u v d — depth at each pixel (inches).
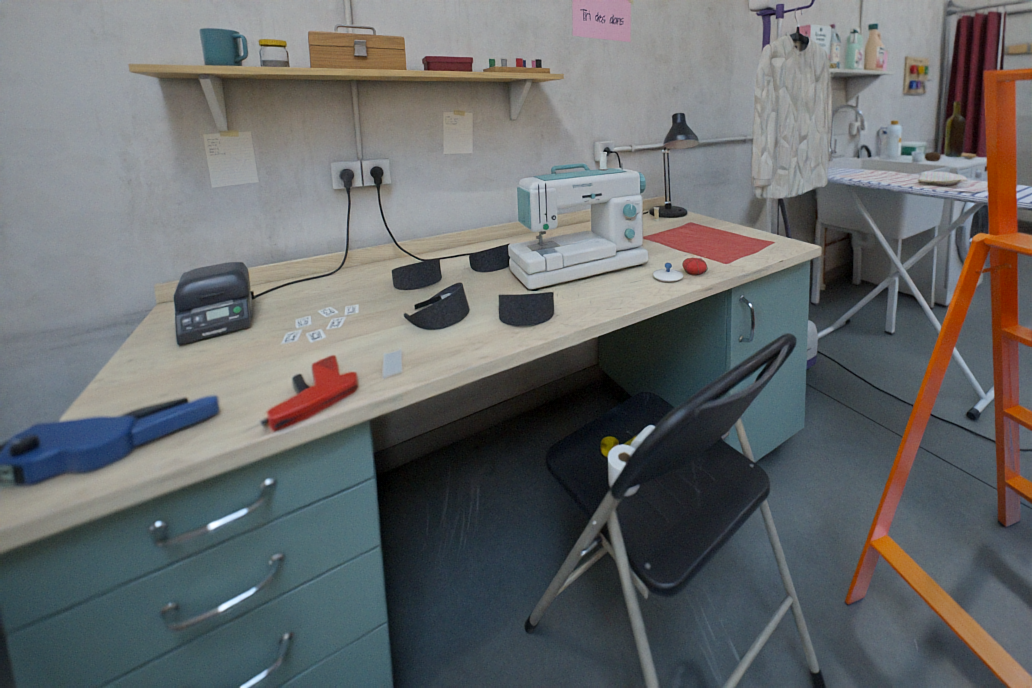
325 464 28.32
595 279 47.41
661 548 30.70
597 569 45.60
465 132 60.92
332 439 28.42
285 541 27.46
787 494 53.80
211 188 46.70
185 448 24.67
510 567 46.00
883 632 39.63
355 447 29.21
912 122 136.81
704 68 85.27
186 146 45.34
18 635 21.54
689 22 82.10
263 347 35.16
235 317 37.42
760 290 52.19
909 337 88.60
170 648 24.80
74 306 41.96
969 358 80.98
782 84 68.05
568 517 51.46
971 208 70.16
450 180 60.39
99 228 42.42
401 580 44.98
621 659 38.14
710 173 88.72
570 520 51.08
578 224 69.75
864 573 41.59
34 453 22.63
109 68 41.88
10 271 39.60
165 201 44.82
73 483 22.48
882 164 107.52
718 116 88.58
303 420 26.70
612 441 39.81
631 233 49.89
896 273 79.37
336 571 29.22
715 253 54.67
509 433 64.98
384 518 51.88
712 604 42.17
